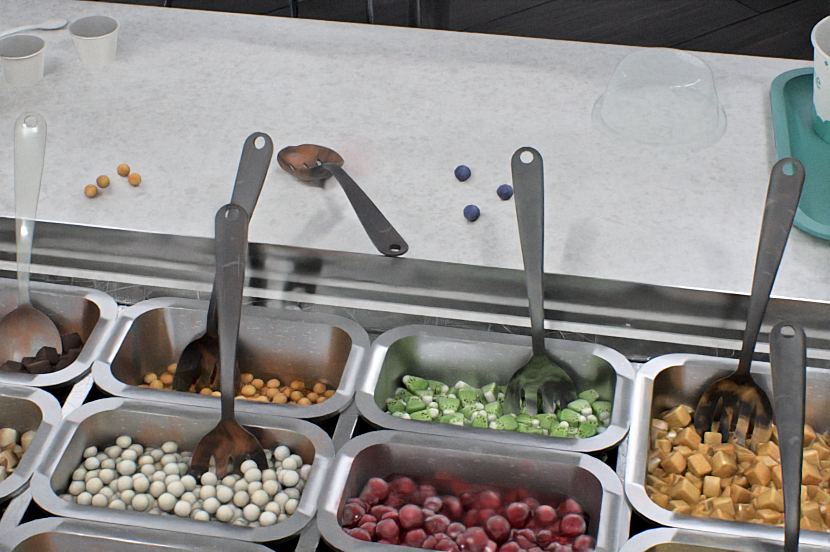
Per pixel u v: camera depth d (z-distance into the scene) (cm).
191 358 109.3
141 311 107.9
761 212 118.5
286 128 128.4
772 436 102.4
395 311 108.7
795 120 128.2
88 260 112.7
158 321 108.8
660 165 123.8
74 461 98.2
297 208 119.0
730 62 137.3
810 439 101.9
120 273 112.1
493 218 117.9
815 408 103.2
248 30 142.2
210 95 132.7
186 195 120.4
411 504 93.2
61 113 130.4
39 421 100.7
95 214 118.3
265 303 109.1
